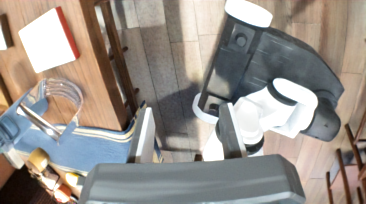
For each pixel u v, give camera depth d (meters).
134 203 0.087
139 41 1.174
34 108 0.452
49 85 0.460
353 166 1.072
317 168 1.366
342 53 0.894
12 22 0.381
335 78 0.819
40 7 0.342
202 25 1.038
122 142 0.490
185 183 0.094
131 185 0.094
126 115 0.491
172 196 0.089
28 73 0.460
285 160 0.102
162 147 1.623
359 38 0.816
